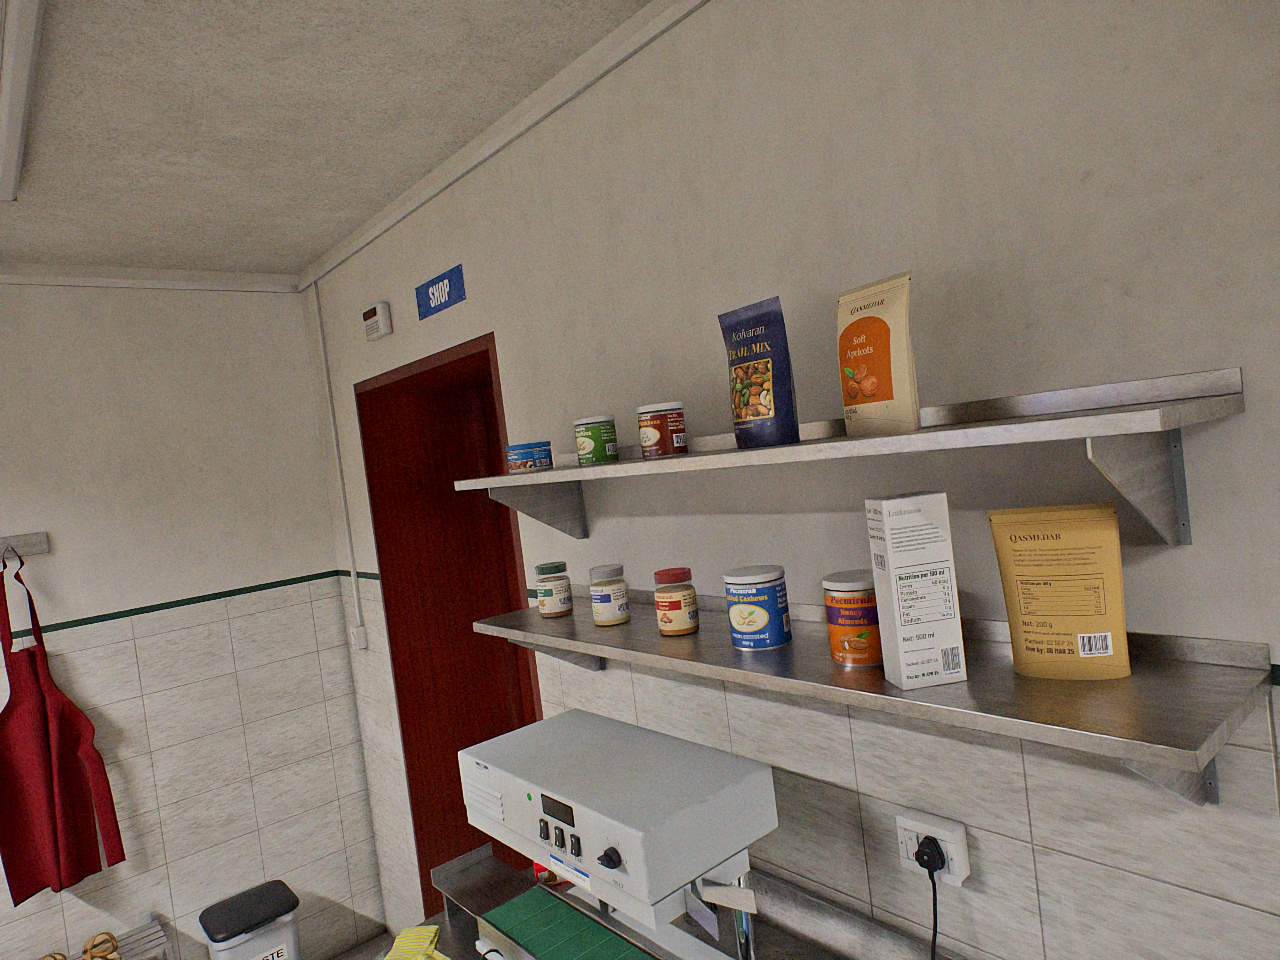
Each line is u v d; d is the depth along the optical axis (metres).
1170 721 0.815
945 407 1.183
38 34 1.353
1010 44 1.066
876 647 1.116
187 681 2.883
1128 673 0.959
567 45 1.684
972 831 1.238
